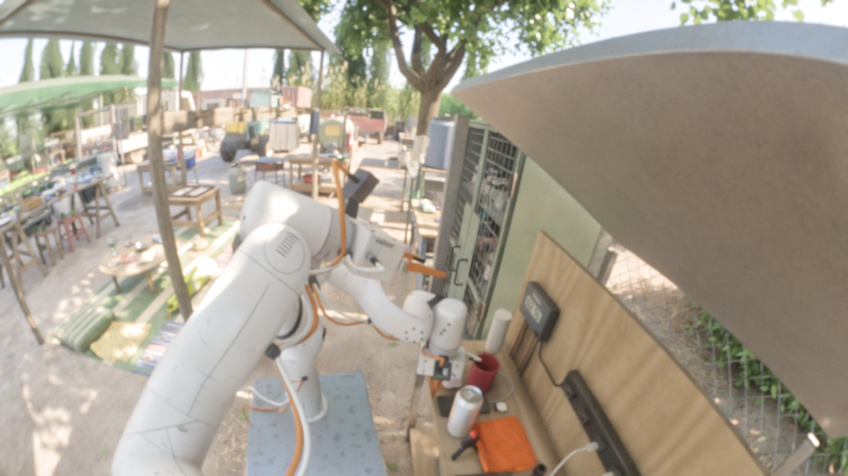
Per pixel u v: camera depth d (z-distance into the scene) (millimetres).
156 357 1431
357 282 638
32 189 2326
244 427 1245
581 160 492
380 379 1748
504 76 387
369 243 388
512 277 1137
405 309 666
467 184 1688
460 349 764
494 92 489
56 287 1551
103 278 1923
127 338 1467
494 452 676
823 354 147
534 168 957
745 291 295
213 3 1195
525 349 940
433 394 819
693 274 489
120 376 1200
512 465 640
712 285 425
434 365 670
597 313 621
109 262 1710
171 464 157
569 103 312
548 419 745
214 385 215
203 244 2688
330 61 16756
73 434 717
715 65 99
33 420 575
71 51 7247
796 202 107
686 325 2321
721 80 104
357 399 989
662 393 404
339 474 720
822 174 71
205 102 11572
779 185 116
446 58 4495
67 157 6528
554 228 1066
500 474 613
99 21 860
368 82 18228
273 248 260
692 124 162
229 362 217
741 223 198
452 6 2828
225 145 5814
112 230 2757
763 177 128
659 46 130
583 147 421
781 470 248
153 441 158
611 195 540
